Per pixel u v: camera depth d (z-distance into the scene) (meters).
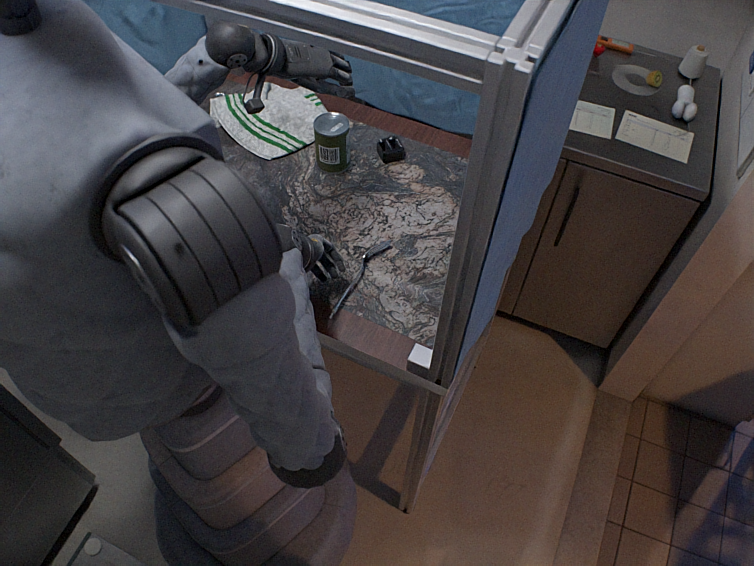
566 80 0.772
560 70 0.618
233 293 0.436
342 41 0.562
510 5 1.088
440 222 1.211
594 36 0.949
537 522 1.728
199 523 1.282
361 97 1.436
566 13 0.576
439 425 1.685
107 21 1.142
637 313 1.794
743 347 1.609
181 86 0.875
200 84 0.873
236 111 1.363
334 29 0.566
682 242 1.542
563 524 1.725
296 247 0.837
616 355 1.881
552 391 1.980
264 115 1.308
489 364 2.037
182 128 0.522
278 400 0.535
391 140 1.315
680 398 1.906
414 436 1.249
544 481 1.801
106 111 0.430
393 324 1.068
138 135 0.427
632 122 1.497
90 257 0.461
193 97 0.890
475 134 0.573
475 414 1.929
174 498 1.313
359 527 1.715
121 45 0.600
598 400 1.961
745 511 1.741
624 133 1.471
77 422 0.613
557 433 1.893
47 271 0.442
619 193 1.472
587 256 1.684
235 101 1.408
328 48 0.575
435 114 1.360
